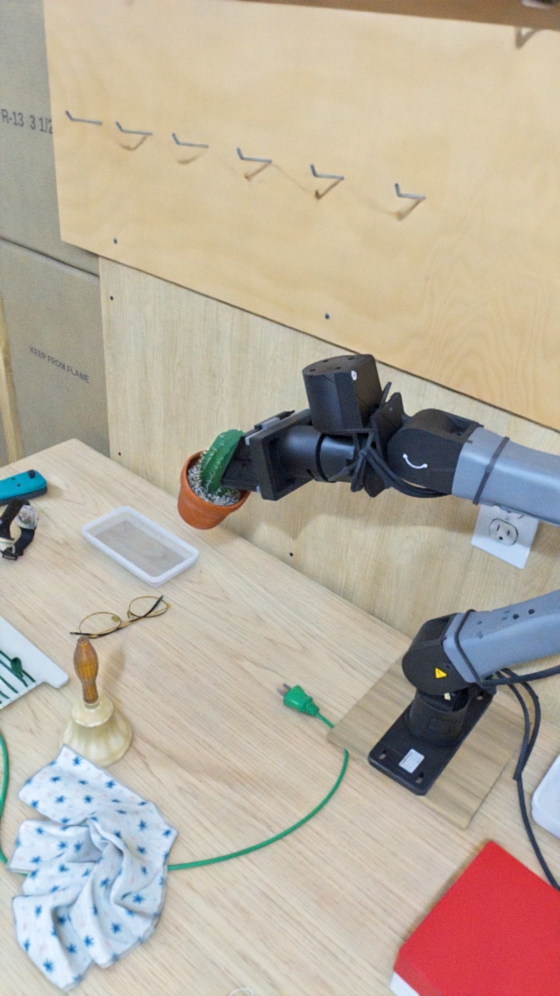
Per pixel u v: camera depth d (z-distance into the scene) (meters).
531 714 0.922
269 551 1.170
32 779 0.783
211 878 0.719
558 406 0.750
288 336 0.968
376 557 1.021
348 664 0.970
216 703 0.900
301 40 0.774
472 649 0.759
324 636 1.010
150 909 0.684
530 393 0.765
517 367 0.763
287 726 0.880
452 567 0.940
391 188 0.775
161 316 1.118
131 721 0.868
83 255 1.215
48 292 1.334
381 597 1.046
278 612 1.042
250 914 0.692
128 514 1.208
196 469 0.940
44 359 1.432
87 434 1.436
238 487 0.858
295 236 0.881
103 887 0.683
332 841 0.761
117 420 1.305
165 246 1.034
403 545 0.980
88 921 0.651
